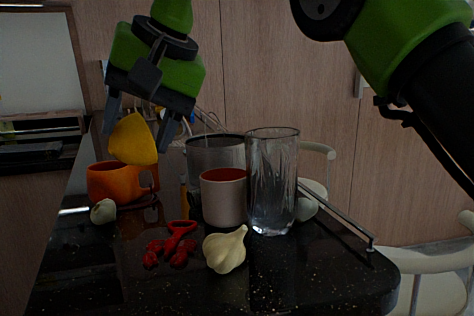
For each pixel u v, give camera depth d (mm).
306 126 2209
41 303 500
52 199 1535
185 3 403
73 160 1474
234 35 1937
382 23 234
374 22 237
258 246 608
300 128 2206
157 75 360
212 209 657
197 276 538
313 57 2065
